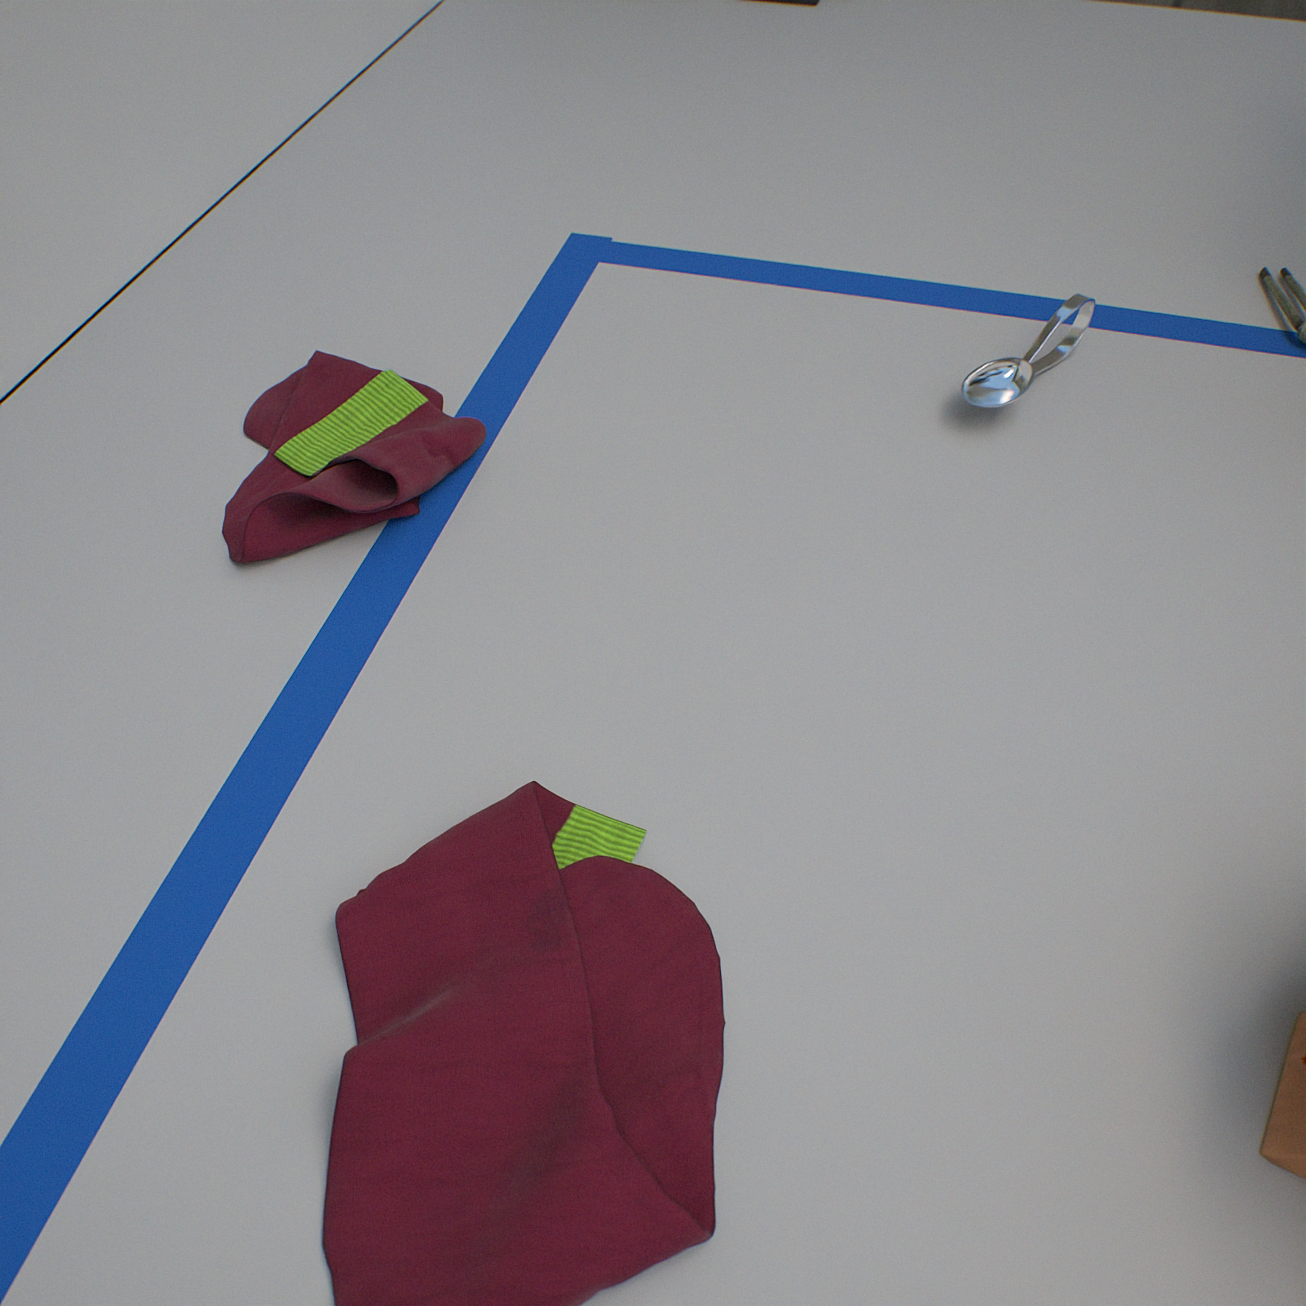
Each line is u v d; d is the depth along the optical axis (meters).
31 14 0.503
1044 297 0.580
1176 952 0.343
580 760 0.394
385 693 0.415
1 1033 0.333
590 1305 0.284
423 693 0.415
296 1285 0.288
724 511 0.476
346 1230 0.294
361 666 0.423
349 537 0.470
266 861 0.370
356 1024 0.332
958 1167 0.304
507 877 0.354
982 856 0.366
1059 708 0.405
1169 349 0.549
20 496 0.492
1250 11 1.334
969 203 0.646
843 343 0.555
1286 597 0.439
